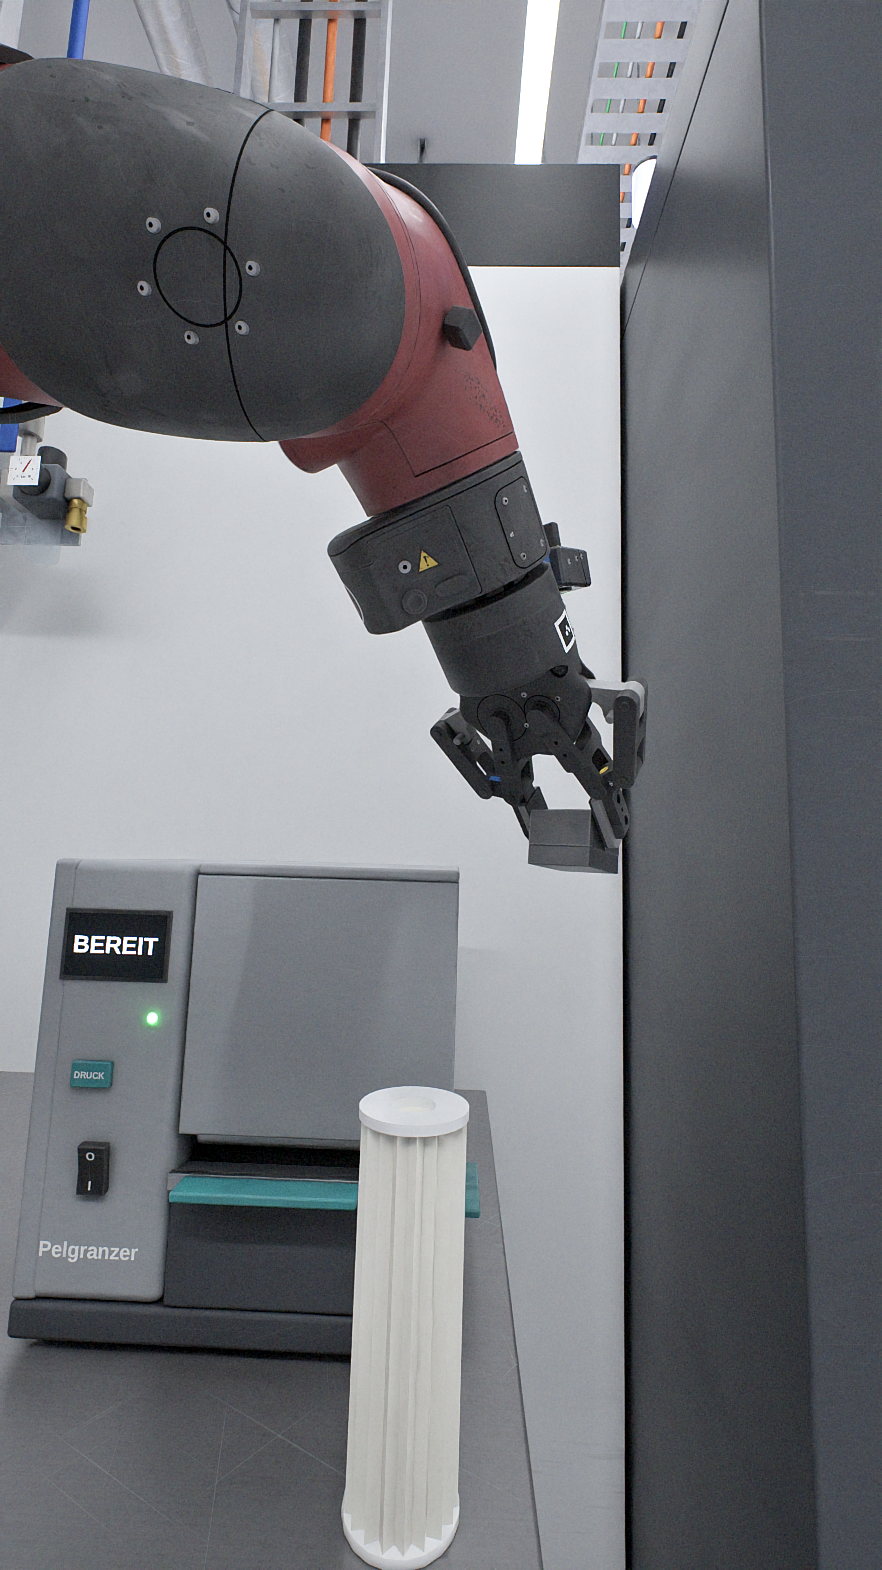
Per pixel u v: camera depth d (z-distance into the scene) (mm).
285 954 438
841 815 510
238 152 171
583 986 980
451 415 291
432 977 434
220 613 1068
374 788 1026
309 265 179
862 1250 471
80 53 1030
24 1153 683
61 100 165
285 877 446
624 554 1072
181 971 439
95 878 447
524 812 428
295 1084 427
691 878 724
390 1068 427
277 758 1035
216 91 177
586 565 427
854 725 519
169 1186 415
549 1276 931
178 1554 297
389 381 231
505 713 389
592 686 363
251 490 1094
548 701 372
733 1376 585
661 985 819
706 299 726
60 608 1075
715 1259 631
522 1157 952
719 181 697
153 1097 428
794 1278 487
